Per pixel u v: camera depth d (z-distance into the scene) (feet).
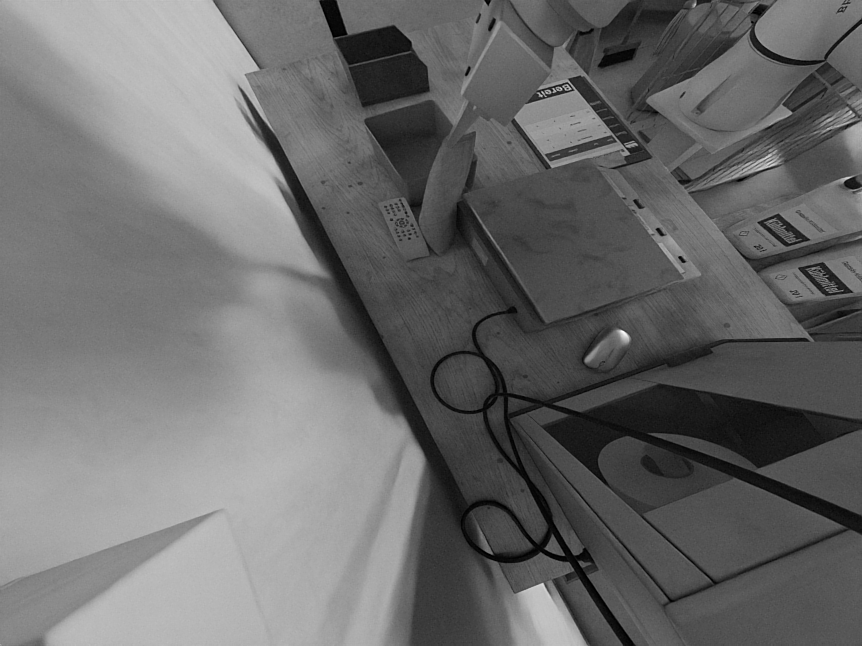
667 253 1.197
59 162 0.387
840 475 0.424
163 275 0.450
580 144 1.578
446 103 1.660
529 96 0.553
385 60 1.432
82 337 0.306
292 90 1.684
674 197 1.522
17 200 0.317
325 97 1.672
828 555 0.328
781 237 3.566
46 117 0.405
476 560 1.151
